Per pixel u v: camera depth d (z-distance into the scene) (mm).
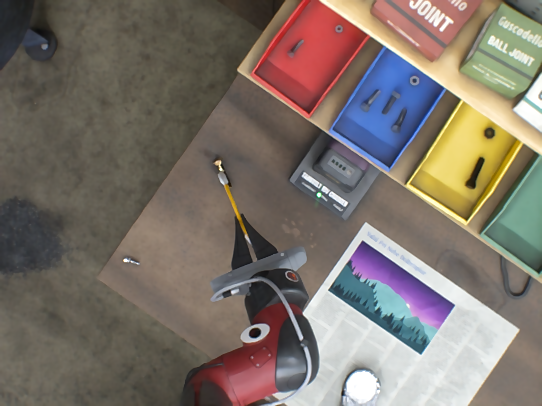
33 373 3302
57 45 3333
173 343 3305
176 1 3338
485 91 1663
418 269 2368
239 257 2218
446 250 2370
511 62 1554
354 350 2362
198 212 2372
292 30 2006
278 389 2048
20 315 3307
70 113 3327
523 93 1663
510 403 2359
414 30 1620
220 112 2379
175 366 3303
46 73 3331
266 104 2380
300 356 2030
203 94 3329
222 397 1910
